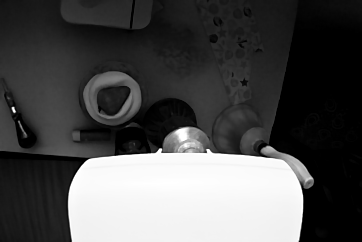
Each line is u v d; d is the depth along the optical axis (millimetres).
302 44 1015
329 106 704
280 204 60
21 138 271
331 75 1432
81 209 60
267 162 69
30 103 281
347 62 603
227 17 306
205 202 59
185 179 61
